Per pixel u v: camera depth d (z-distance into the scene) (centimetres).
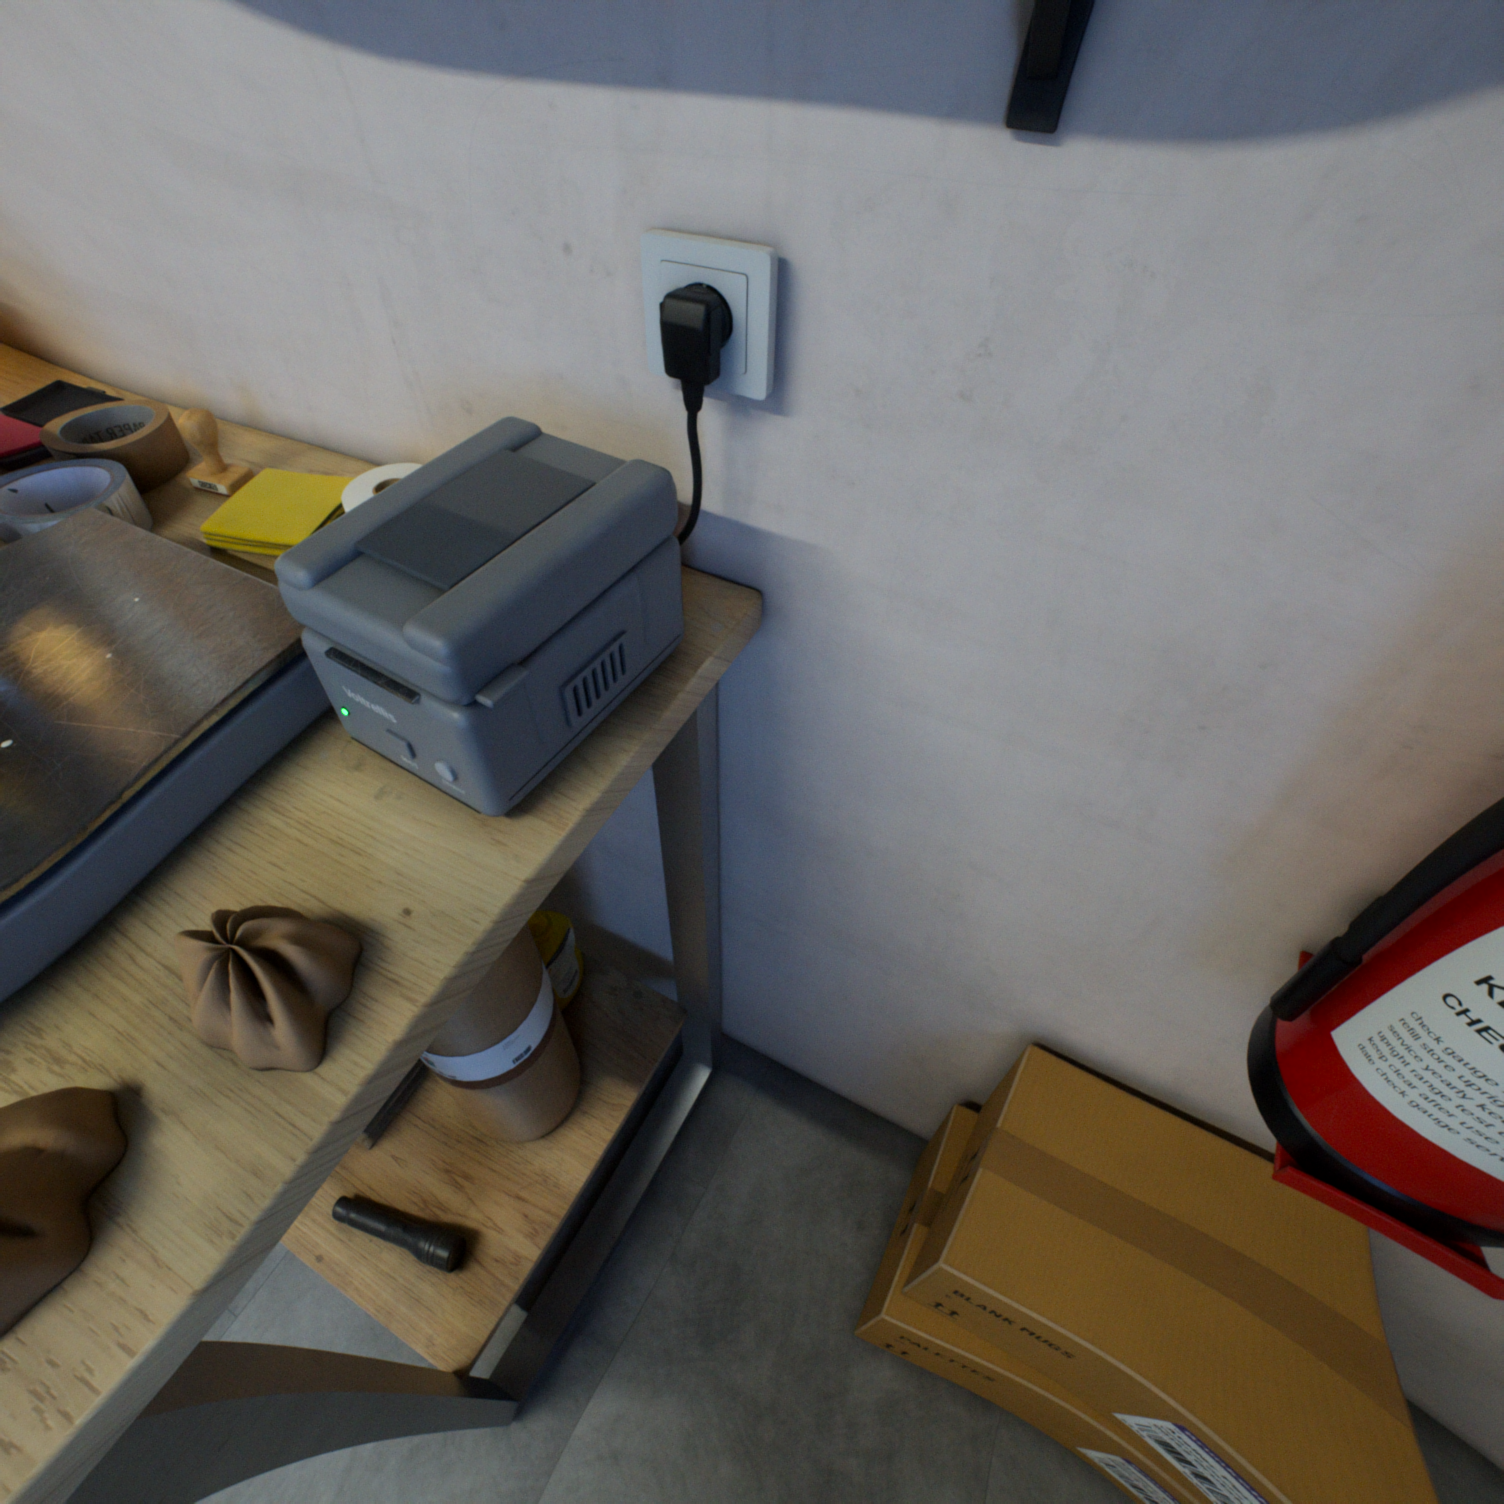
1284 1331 65.4
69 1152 32.0
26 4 57.8
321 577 39.7
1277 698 46.3
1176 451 40.1
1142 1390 64.2
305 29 47.2
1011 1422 94.2
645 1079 103.6
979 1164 75.4
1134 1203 71.9
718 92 38.4
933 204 37.7
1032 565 48.6
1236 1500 67.3
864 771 68.7
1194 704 49.4
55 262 75.5
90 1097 33.8
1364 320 32.7
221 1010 35.3
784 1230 109.7
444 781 44.6
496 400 60.4
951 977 84.3
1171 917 62.8
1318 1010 45.6
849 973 94.5
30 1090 35.6
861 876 79.7
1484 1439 95.3
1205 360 36.5
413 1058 39.4
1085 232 35.3
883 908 81.7
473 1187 94.8
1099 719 53.7
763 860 86.7
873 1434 93.5
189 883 43.1
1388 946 40.5
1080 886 65.5
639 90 40.0
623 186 44.3
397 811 46.5
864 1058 108.6
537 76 41.9
